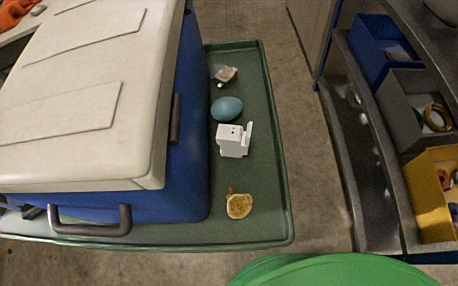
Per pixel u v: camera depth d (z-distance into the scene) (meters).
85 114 0.211
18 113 0.230
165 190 0.258
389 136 0.815
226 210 0.475
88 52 0.265
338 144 1.251
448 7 0.455
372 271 0.332
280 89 1.598
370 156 1.199
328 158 1.347
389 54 0.970
